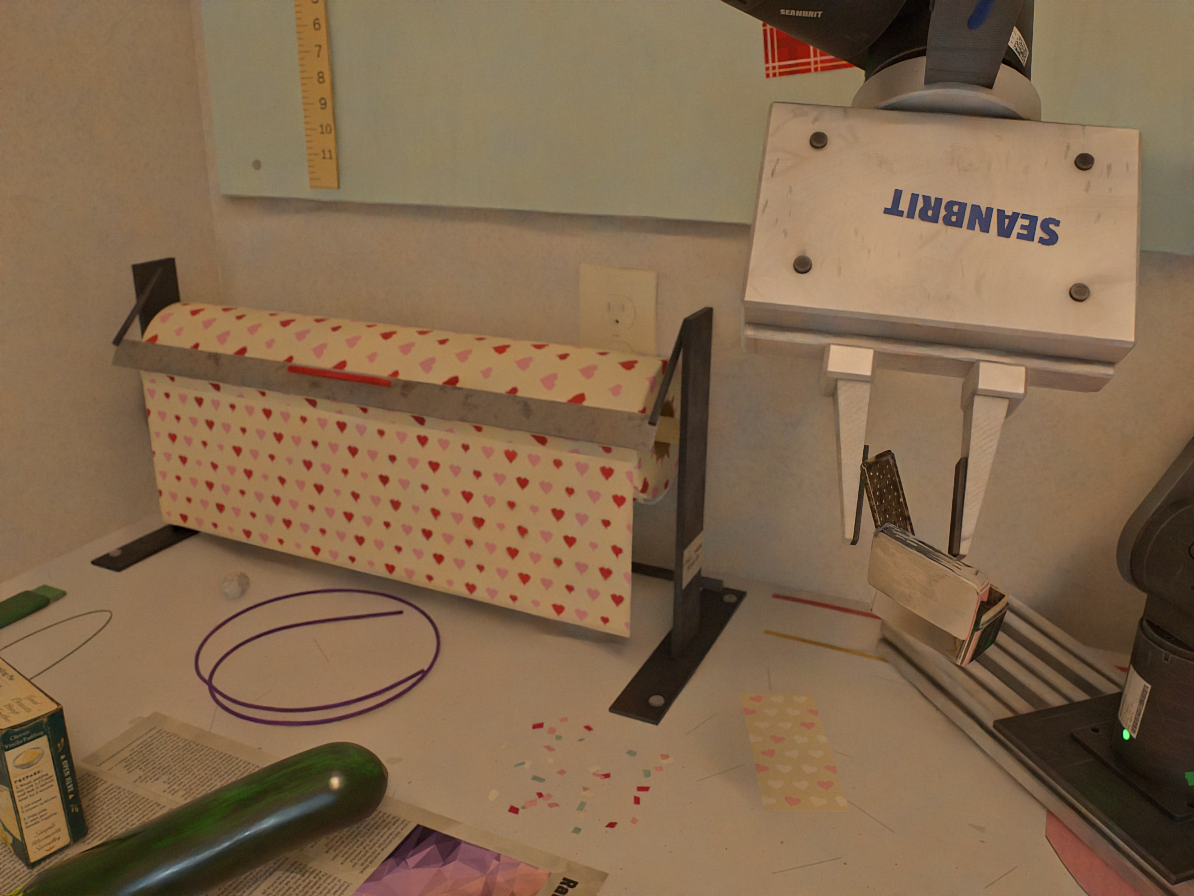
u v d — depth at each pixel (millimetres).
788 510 815
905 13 344
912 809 568
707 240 774
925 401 740
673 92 730
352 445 751
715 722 649
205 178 969
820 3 331
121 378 914
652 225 790
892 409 752
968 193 322
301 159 893
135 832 466
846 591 815
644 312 810
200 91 944
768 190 333
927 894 506
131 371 923
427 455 722
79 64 824
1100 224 312
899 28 345
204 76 937
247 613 781
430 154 834
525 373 685
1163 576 504
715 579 806
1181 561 494
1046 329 305
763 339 335
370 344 743
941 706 655
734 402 806
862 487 318
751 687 688
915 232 321
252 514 821
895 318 314
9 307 801
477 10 776
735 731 640
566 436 649
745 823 558
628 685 683
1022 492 729
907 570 293
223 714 652
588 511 677
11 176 785
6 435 815
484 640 746
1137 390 674
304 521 797
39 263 820
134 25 867
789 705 667
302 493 789
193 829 461
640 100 742
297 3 826
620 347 828
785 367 779
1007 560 749
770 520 825
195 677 694
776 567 835
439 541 742
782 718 653
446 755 615
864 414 321
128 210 893
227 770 596
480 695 677
